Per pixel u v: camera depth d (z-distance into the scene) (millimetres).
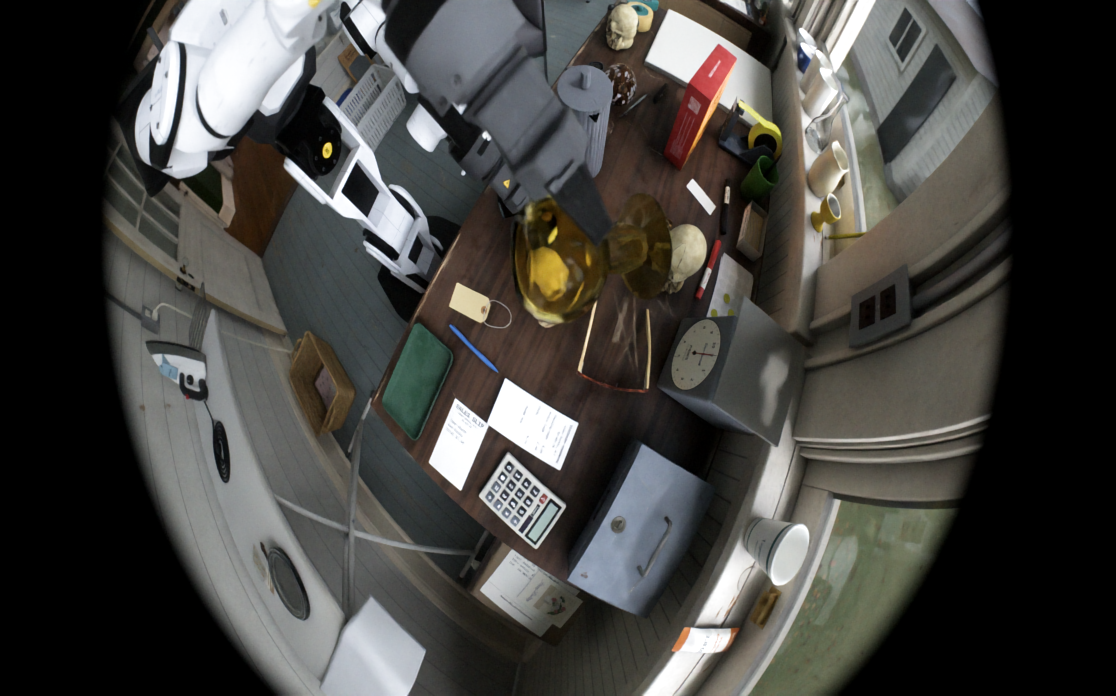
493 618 748
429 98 172
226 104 97
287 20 92
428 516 959
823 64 467
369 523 798
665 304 571
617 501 372
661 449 467
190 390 228
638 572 318
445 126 386
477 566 523
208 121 89
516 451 479
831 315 302
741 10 996
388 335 1277
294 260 1442
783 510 253
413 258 960
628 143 721
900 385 122
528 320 571
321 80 1574
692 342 473
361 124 1502
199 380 288
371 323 1298
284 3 83
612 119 752
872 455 136
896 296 157
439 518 960
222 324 707
